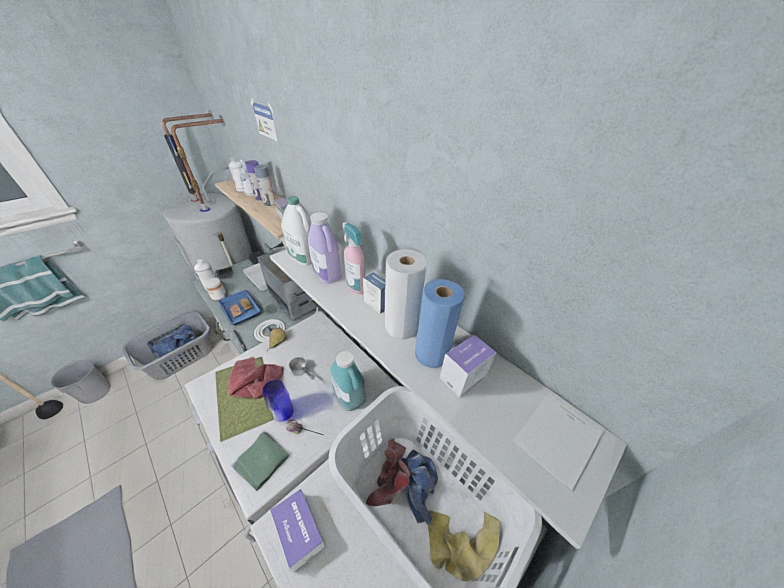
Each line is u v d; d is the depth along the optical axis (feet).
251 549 5.518
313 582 2.922
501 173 2.267
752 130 1.331
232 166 5.350
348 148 3.492
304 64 3.415
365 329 3.333
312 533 2.999
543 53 1.760
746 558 1.205
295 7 3.118
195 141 6.912
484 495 3.518
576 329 2.372
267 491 3.482
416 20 2.233
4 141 5.094
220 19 4.373
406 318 3.024
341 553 3.090
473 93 2.160
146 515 5.848
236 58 4.533
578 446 2.434
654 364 2.058
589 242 2.024
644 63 1.482
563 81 1.749
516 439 2.461
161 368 7.796
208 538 5.616
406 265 2.722
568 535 2.007
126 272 7.277
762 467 1.435
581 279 2.172
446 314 2.463
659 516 1.917
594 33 1.566
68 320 6.968
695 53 1.354
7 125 5.012
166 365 8.287
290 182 5.031
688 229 1.630
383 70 2.650
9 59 4.746
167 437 6.959
